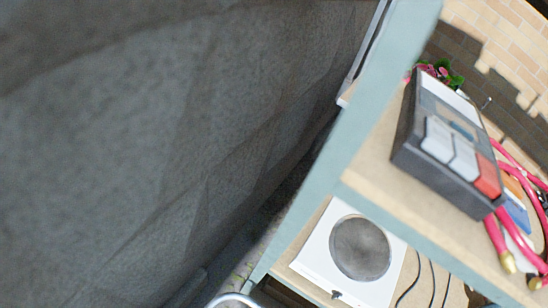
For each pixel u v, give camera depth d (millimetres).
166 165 279
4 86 88
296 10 371
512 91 957
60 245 192
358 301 426
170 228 419
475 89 1118
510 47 843
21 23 73
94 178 192
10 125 104
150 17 165
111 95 176
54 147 144
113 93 177
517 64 860
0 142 99
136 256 358
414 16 124
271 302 772
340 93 783
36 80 112
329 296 477
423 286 522
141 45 180
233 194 614
